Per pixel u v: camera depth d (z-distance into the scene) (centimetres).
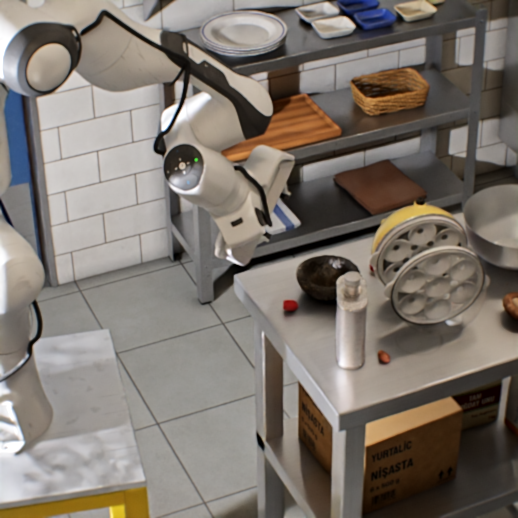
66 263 390.0
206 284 381.4
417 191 400.4
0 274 196.4
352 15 370.6
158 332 375.3
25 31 184.8
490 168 437.4
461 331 230.4
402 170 413.1
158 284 392.7
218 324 377.7
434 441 242.4
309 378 222.0
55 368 236.2
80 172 375.9
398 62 400.2
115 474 215.3
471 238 241.2
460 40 405.2
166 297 387.7
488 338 228.8
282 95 389.8
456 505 246.1
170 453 337.2
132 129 375.5
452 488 249.6
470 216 248.3
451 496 247.9
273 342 233.7
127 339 373.0
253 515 320.0
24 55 183.7
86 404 228.7
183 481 329.3
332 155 408.6
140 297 387.9
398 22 367.9
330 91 395.1
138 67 202.0
